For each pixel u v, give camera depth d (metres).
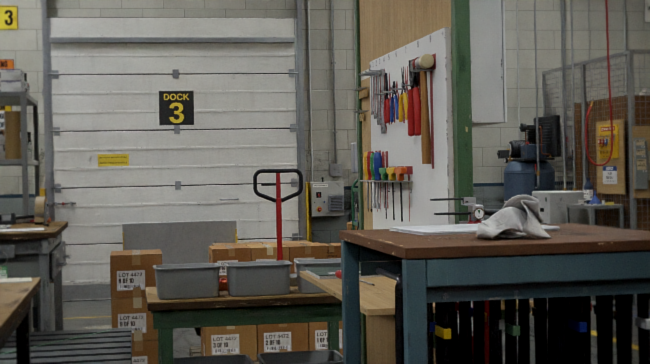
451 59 2.870
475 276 1.918
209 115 10.929
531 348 7.378
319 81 11.199
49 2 10.727
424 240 2.073
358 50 3.979
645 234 2.112
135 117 10.802
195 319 4.172
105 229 10.754
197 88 10.908
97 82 10.737
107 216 10.757
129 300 6.419
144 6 10.888
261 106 11.020
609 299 2.145
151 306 4.108
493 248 1.919
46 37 10.636
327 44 11.213
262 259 8.686
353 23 11.259
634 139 9.539
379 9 3.668
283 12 11.132
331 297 4.229
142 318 6.433
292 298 4.202
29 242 5.345
